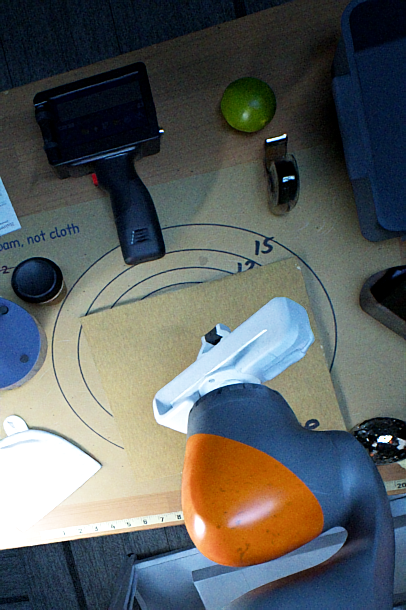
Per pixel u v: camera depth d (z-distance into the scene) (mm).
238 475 470
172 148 770
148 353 830
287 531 465
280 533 465
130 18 1479
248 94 688
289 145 746
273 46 725
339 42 662
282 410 530
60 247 821
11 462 894
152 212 756
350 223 754
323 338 790
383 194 738
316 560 1462
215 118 753
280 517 458
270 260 780
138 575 1656
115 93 712
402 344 776
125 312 822
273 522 458
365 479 462
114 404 854
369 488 459
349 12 623
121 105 715
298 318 562
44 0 1503
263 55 729
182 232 790
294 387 807
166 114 762
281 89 734
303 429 506
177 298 806
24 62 1543
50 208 812
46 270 732
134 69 699
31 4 1510
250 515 458
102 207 800
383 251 755
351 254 762
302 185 754
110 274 818
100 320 830
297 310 569
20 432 886
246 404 529
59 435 883
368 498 457
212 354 636
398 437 772
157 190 784
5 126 798
